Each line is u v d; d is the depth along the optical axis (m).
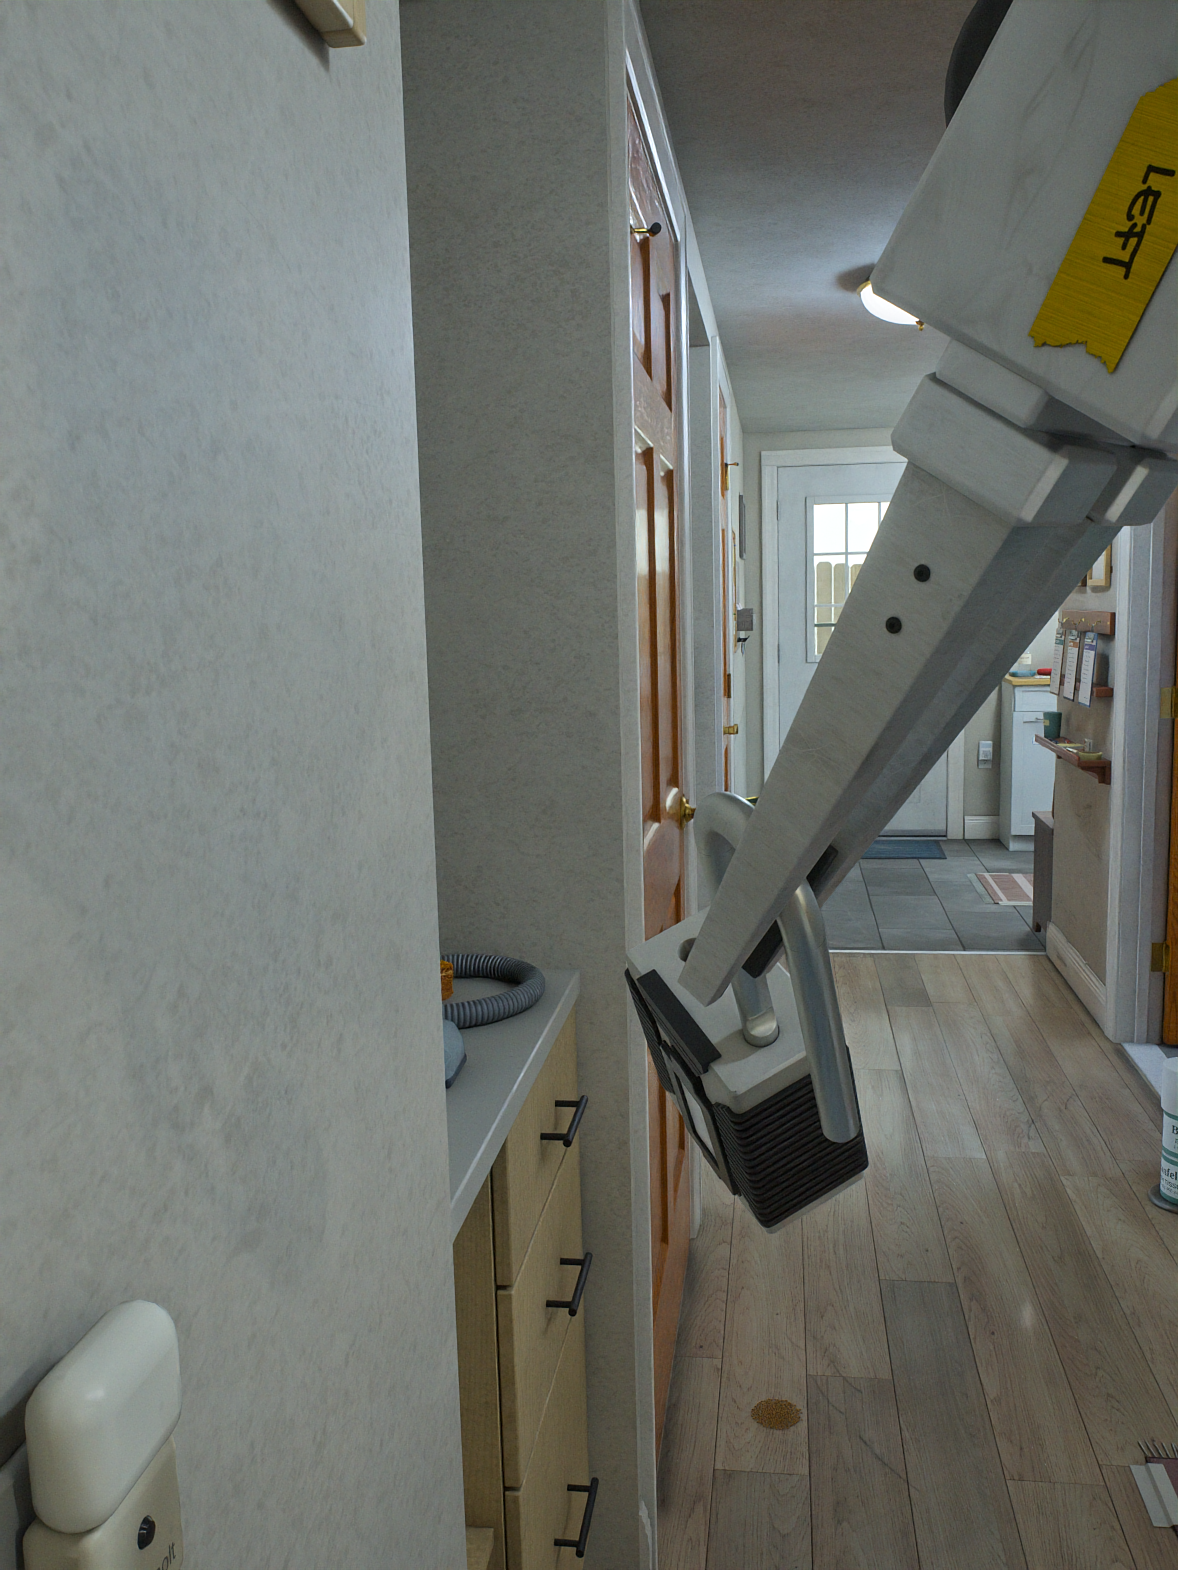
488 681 1.666
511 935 1.710
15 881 0.347
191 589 0.451
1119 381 0.155
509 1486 1.335
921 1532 1.930
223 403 0.478
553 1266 1.529
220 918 0.473
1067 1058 3.859
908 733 0.212
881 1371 2.335
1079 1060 3.840
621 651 1.666
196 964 0.454
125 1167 0.404
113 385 0.399
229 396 0.483
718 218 3.052
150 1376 0.346
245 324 0.498
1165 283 0.150
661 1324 2.155
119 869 0.401
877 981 4.673
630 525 1.652
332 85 0.597
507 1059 1.372
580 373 1.596
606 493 1.612
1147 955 3.913
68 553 0.373
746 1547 1.910
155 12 0.427
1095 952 4.245
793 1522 1.959
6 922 0.342
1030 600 0.214
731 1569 1.867
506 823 1.690
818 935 0.238
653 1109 2.118
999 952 4.991
